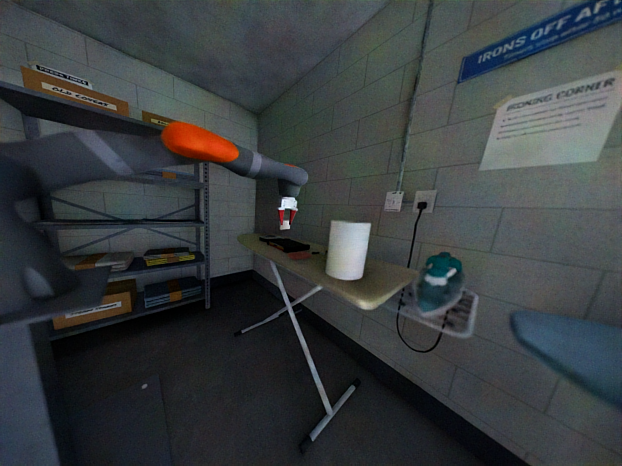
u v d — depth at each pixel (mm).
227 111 1555
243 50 1040
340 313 1058
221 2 801
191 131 456
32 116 932
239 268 1926
